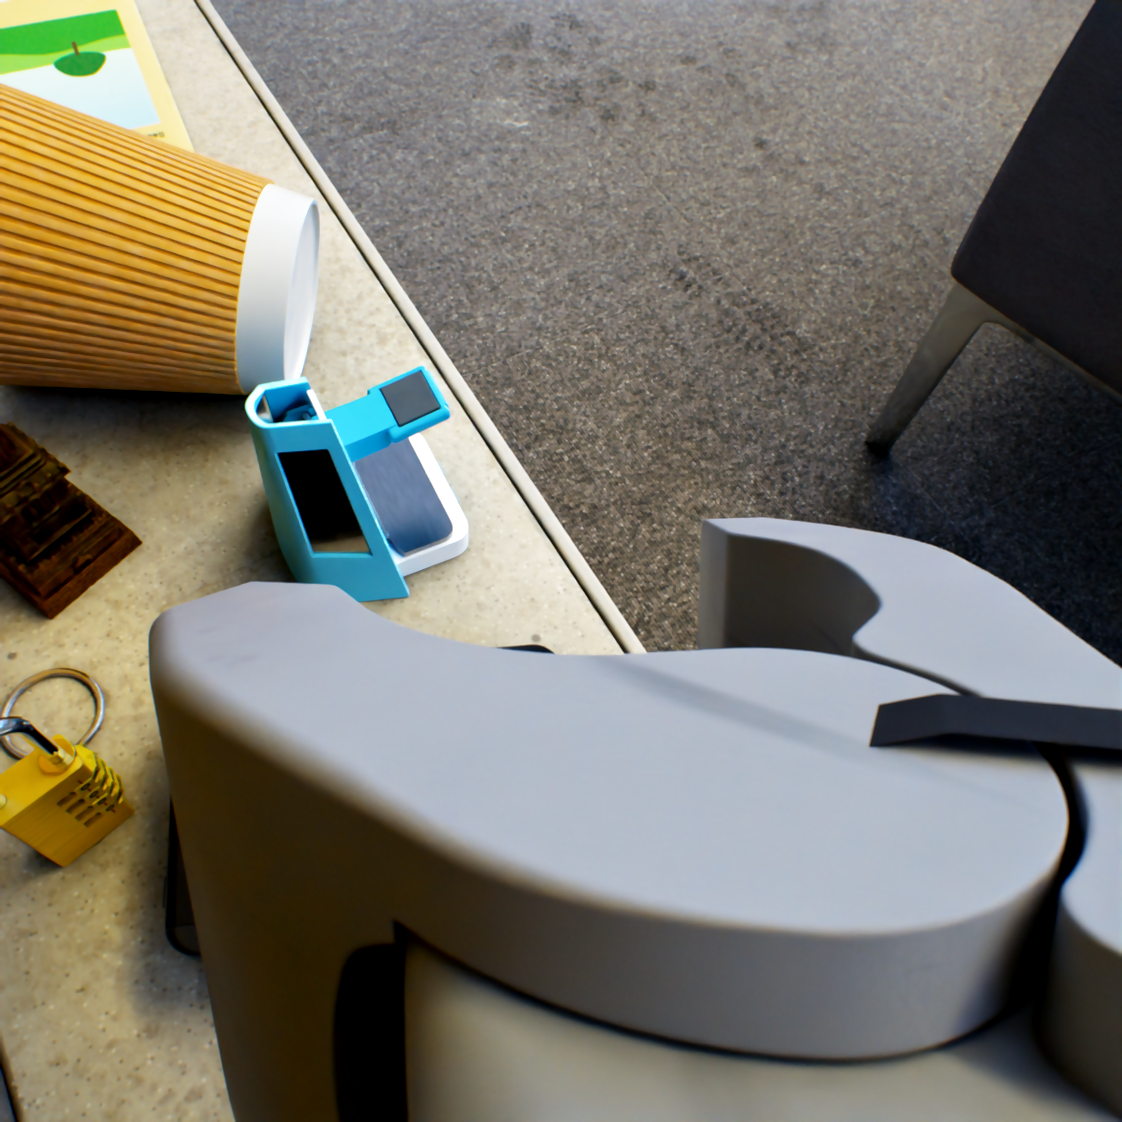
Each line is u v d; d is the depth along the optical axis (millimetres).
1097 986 60
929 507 1247
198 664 105
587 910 65
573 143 1554
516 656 99
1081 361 975
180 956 282
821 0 1811
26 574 315
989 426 1323
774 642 145
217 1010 123
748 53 1711
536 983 69
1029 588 1197
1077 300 937
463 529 347
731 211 1501
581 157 1539
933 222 1523
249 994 105
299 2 1687
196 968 280
